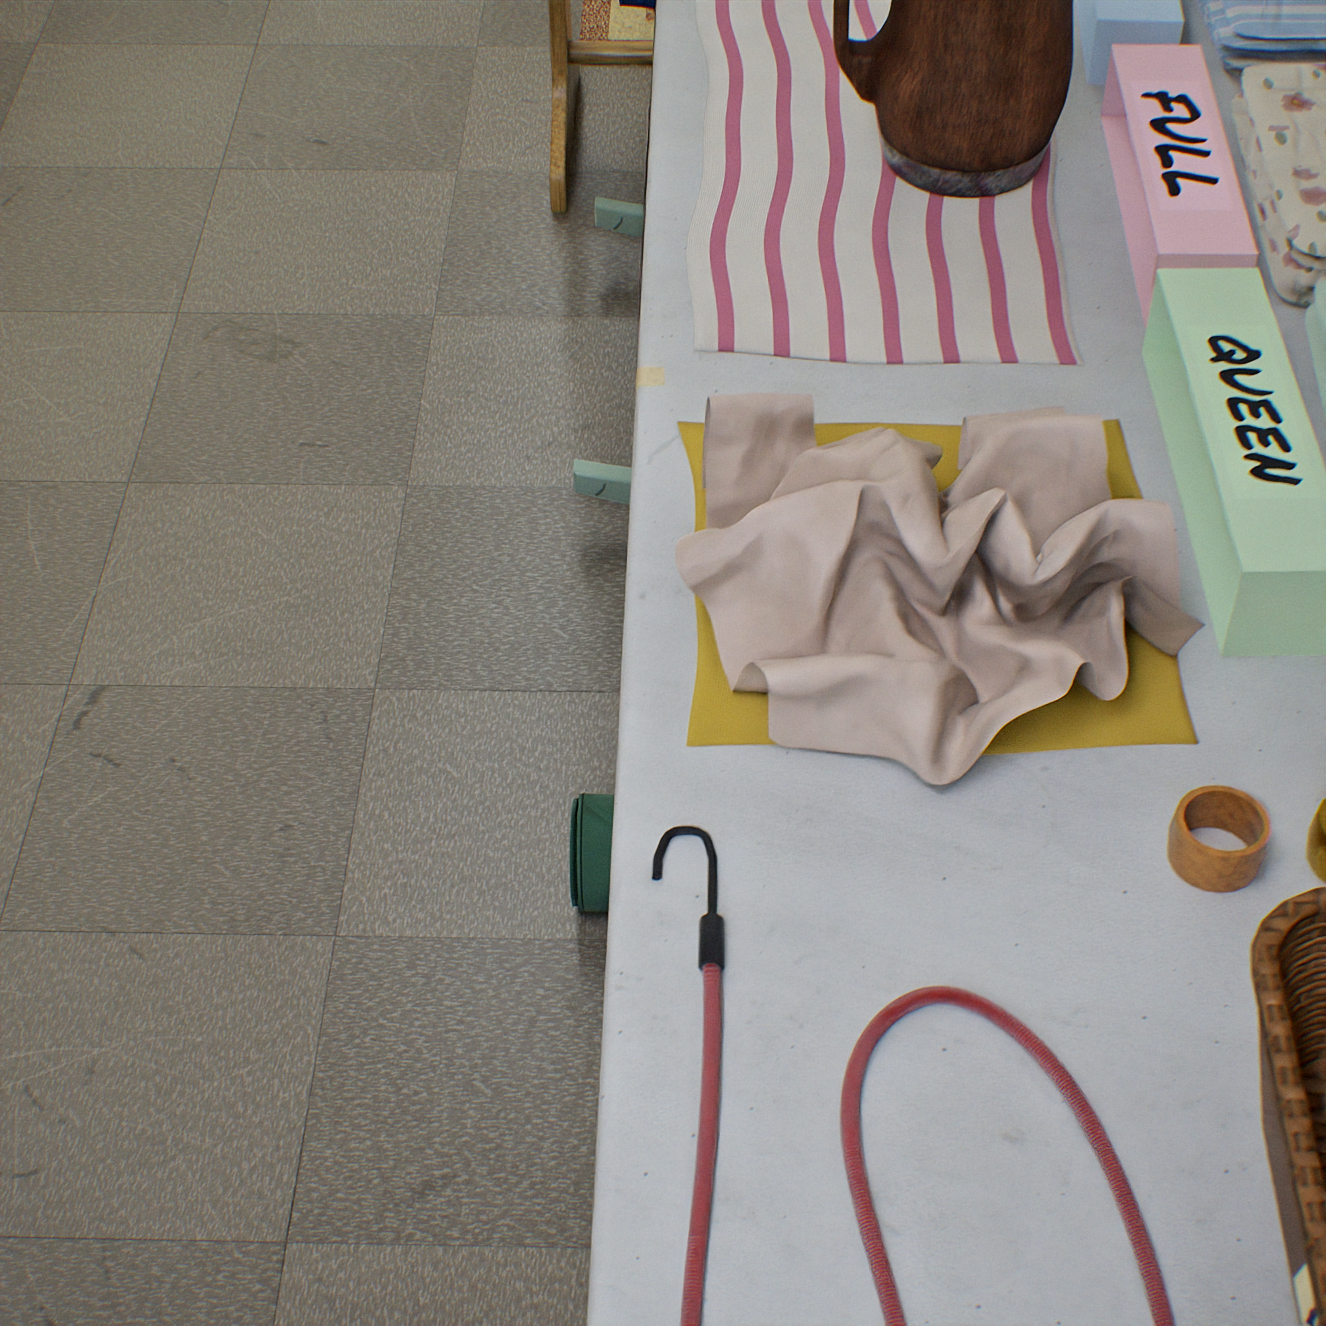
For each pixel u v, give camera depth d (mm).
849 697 1097
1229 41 1555
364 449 2437
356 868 2024
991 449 1204
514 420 2470
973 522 1129
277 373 2531
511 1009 1913
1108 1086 986
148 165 2831
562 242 2707
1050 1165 959
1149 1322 907
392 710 2162
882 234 1442
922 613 1173
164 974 1942
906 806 1102
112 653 2219
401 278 2657
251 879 2016
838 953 1039
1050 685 1098
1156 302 1327
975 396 1326
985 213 1457
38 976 1941
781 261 1422
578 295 2631
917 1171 957
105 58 3014
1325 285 1320
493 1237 1760
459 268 2671
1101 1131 961
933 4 1378
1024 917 1053
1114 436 1298
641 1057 999
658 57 1601
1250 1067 993
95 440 2450
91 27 3072
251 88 2958
